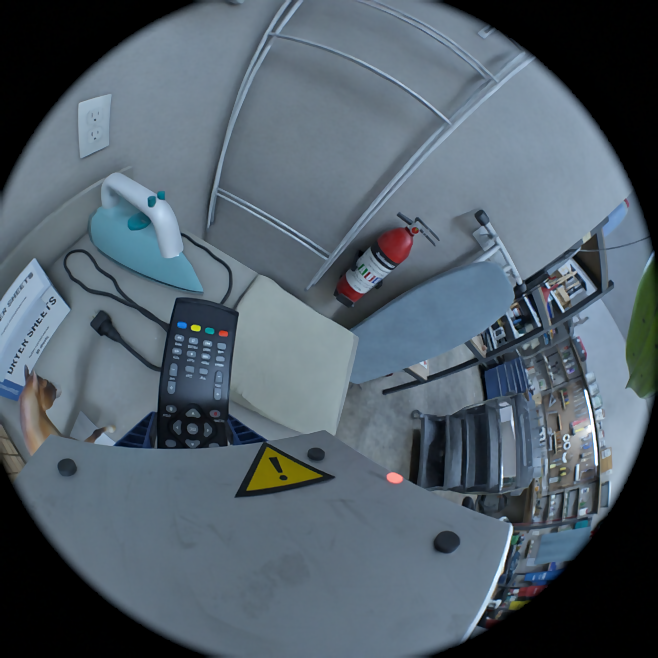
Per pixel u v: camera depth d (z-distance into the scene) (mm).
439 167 374
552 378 1723
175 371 106
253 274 364
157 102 149
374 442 1351
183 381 109
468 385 2569
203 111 277
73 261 169
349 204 557
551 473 1027
